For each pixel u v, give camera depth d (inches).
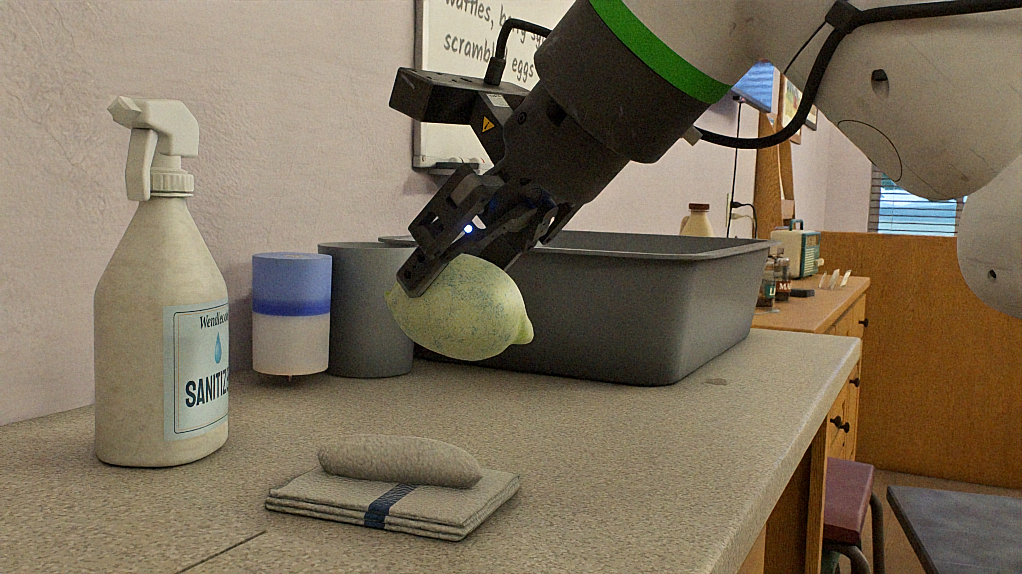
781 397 35.46
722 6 18.16
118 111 22.64
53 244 29.44
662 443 28.16
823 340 50.88
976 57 16.30
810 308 88.12
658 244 54.93
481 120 23.03
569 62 19.82
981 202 25.34
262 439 27.23
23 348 28.74
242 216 37.24
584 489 23.47
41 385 29.41
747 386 37.38
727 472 25.35
